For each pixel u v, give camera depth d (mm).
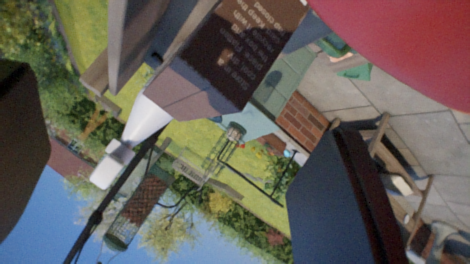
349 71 1624
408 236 2193
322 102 2485
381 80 1834
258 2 138
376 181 53
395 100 1910
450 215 2785
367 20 50
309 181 70
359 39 56
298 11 150
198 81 129
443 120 1730
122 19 192
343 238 51
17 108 51
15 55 6155
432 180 2351
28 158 59
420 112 1838
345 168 56
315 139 2617
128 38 251
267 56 140
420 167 2408
